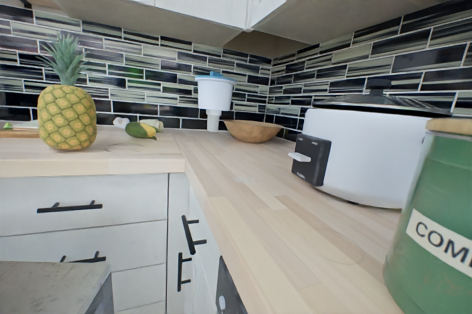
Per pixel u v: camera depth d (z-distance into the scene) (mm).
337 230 275
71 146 505
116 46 931
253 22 761
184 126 1135
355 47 719
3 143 529
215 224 289
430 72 522
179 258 542
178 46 1023
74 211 510
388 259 191
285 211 315
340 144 340
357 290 181
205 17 747
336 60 795
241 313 231
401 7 540
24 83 847
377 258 226
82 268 310
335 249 235
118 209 548
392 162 307
